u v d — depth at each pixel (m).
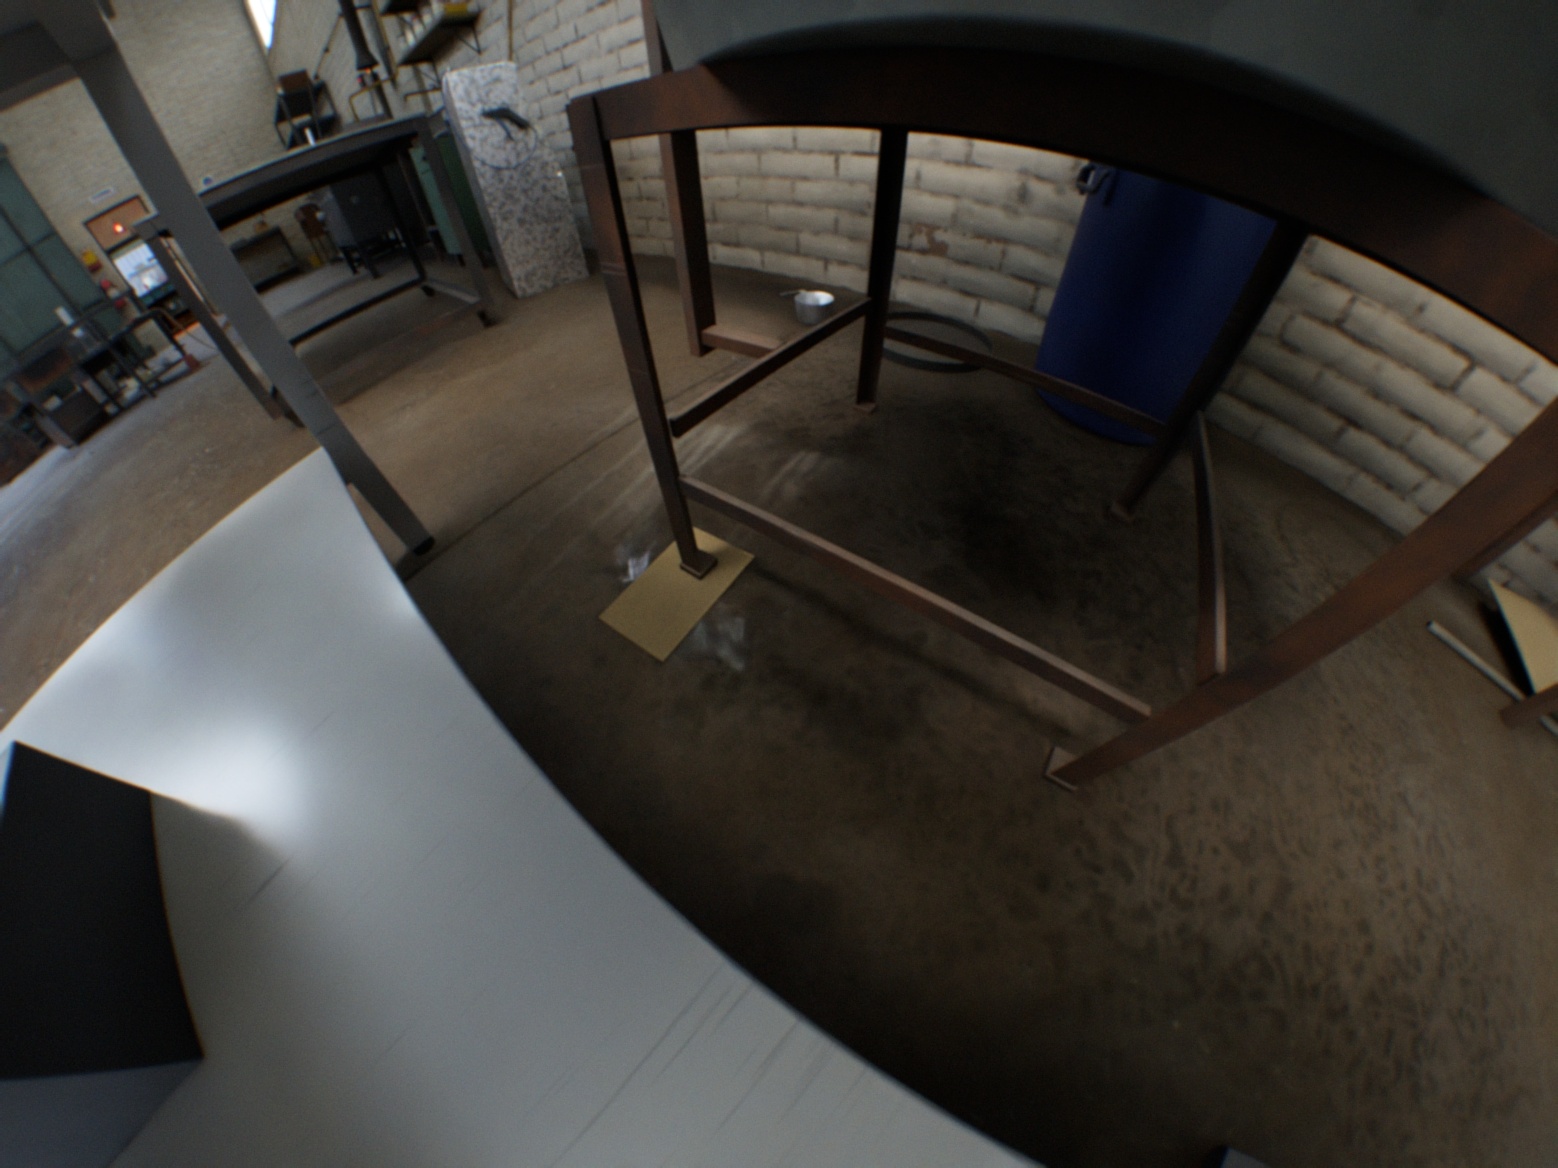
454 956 0.167
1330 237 0.231
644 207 1.585
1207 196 0.424
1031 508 0.685
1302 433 0.736
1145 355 0.642
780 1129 0.128
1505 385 0.352
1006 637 0.336
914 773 0.444
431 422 0.935
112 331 2.798
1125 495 0.660
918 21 0.090
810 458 0.767
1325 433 0.693
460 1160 0.108
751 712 0.493
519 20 1.139
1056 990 0.303
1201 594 0.318
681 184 0.437
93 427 1.715
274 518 0.387
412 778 0.224
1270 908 0.306
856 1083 0.140
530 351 1.144
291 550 0.351
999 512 0.679
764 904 0.371
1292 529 0.656
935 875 0.380
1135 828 0.385
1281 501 0.709
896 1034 0.296
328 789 0.214
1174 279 0.532
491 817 0.213
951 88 0.124
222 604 0.309
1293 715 0.436
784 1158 0.120
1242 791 0.389
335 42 1.807
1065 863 0.374
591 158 0.230
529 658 0.537
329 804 0.208
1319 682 0.459
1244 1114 0.193
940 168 0.915
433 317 1.525
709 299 0.577
